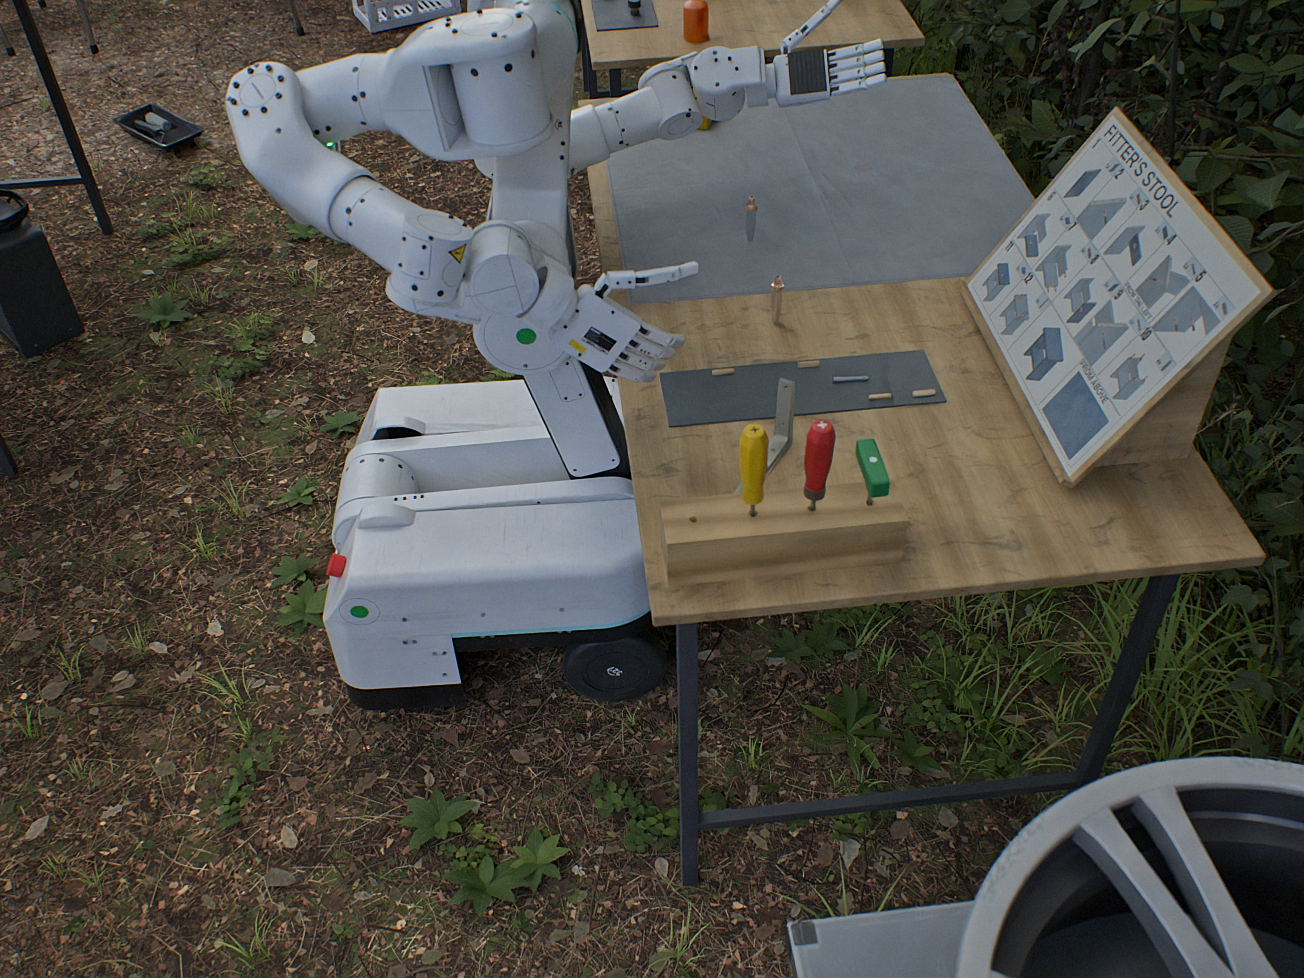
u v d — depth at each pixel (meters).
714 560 1.378
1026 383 1.604
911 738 2.128
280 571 2.472
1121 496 1.485
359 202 1.344
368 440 2.210
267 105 1.381
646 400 1.644
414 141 1.416
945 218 1.958
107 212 3.537
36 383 2.953
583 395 1.951
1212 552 1.414
